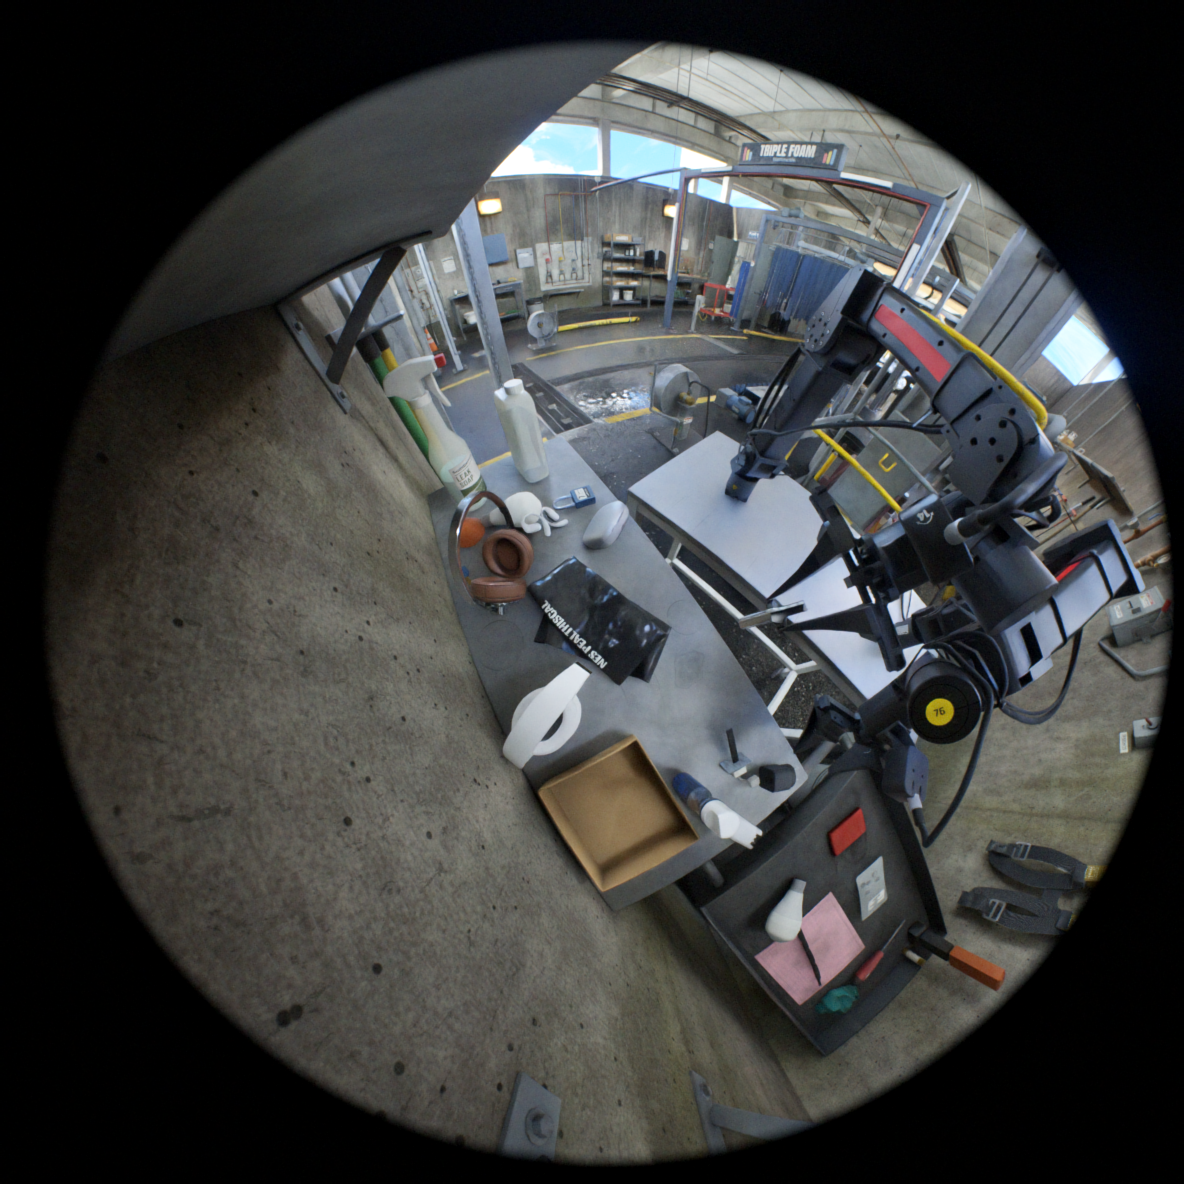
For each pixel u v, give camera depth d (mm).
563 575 421
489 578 414
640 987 140
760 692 1194
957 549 69
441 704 246
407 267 2052
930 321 64
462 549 478
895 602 430
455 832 150
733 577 473
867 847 299
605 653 382
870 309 107
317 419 171
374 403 355
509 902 137
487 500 527
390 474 358
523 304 3484
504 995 61
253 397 80
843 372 195
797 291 2302
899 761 139
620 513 412
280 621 97
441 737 214
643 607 432
